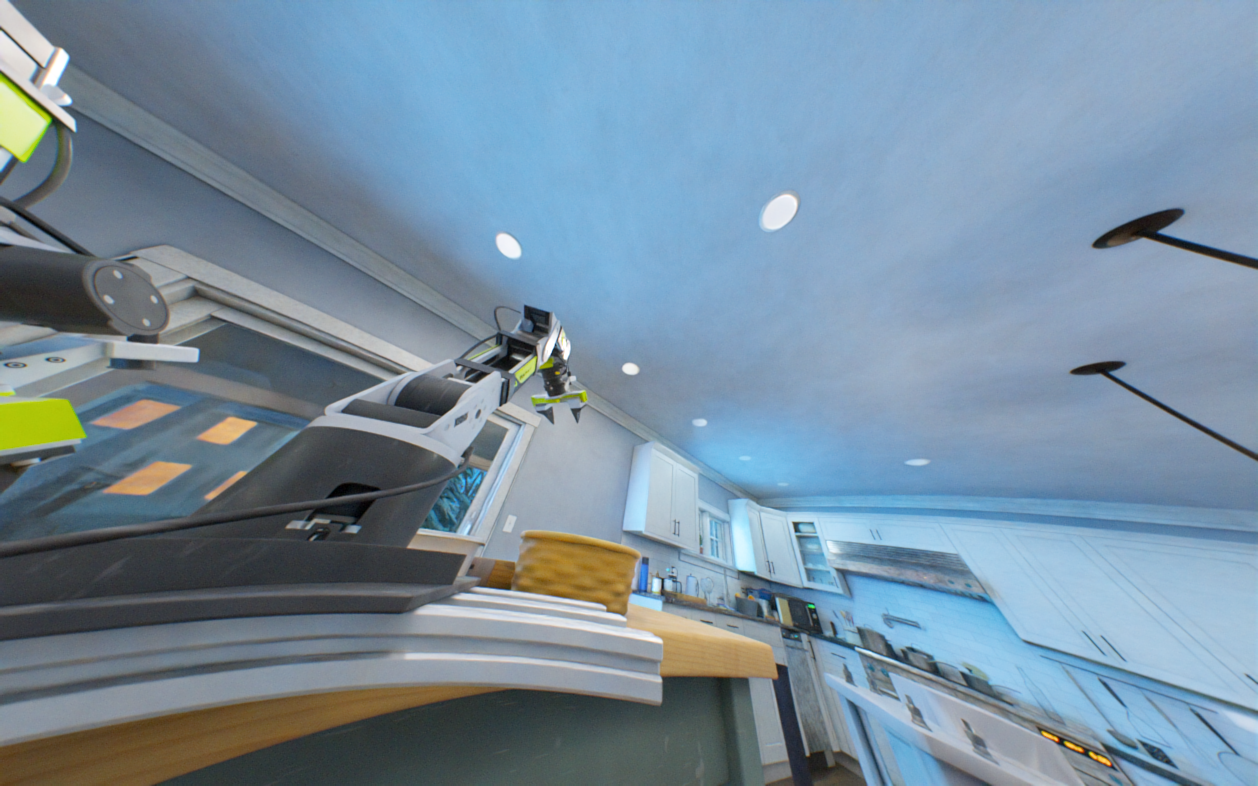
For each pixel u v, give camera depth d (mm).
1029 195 1409
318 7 1292
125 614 107
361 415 209
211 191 1811
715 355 2403
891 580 3876
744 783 443
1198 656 2842
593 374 2897
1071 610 3105
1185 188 1410
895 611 3821
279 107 1564
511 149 1458
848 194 1415
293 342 1801
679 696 431
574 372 2919
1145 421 2425
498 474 2243
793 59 1143
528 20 1170
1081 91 1209
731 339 2229
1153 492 3133
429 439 206
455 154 1524
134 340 334
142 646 114
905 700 872
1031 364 2106
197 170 1806
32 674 113
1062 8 1095
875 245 1576
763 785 466
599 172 1464
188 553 127
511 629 132
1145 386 2177
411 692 212
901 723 716
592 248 1786
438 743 256
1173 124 1280
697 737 432
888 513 4251
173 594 115
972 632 3484
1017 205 1434
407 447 195
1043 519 3574
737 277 1801
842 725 3372
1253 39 1169
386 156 1604
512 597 240
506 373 355
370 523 174
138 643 114
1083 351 2000
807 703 3202
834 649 3599
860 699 840
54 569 117
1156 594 2988
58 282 267
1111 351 1989
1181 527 3256
